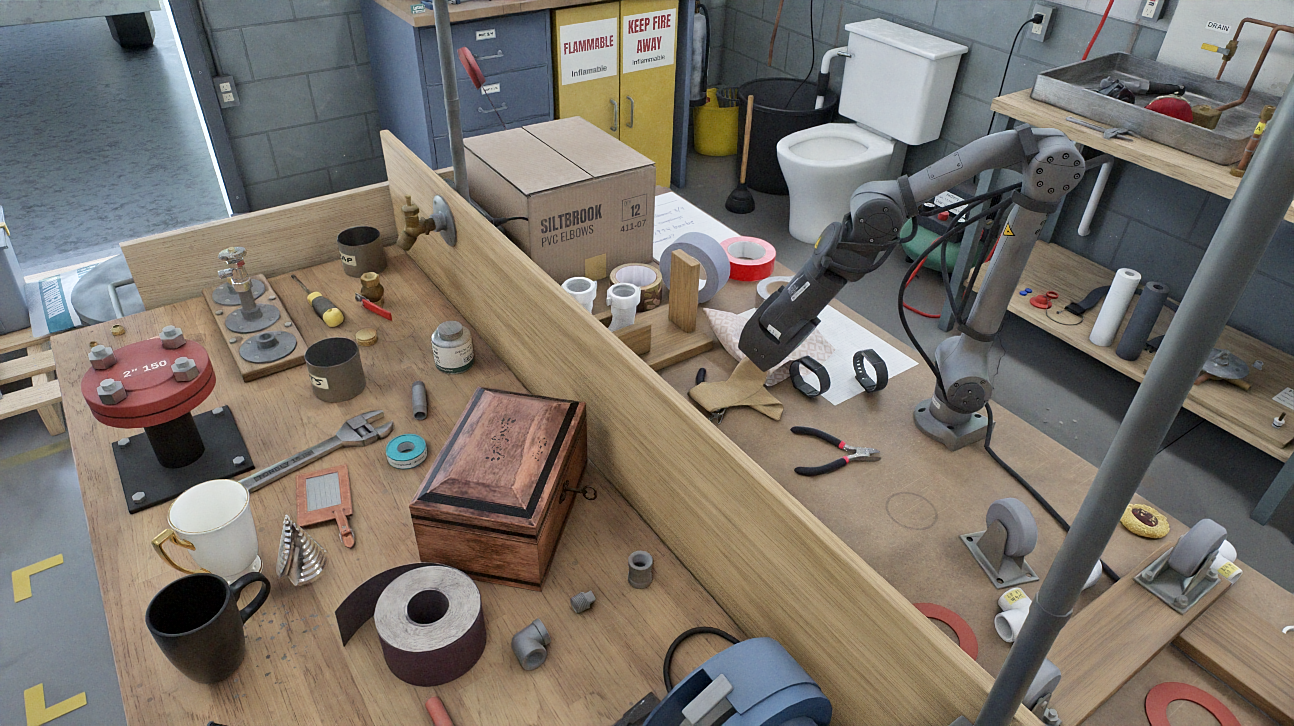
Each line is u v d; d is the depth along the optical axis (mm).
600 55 3346
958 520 1181
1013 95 2599
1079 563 524
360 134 3581
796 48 4016
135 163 4032
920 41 3273
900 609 733
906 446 1303
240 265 1373
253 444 1223
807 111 3668
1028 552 1068
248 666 936
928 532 1162
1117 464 477
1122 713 951
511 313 1298
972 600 1072
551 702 911
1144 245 2941
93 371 1095
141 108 4601
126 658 939
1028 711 659
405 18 2877
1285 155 361
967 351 1243
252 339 1390
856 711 844
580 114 3435
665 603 1019
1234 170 2145
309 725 883
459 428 1078
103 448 1208
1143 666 965
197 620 934
